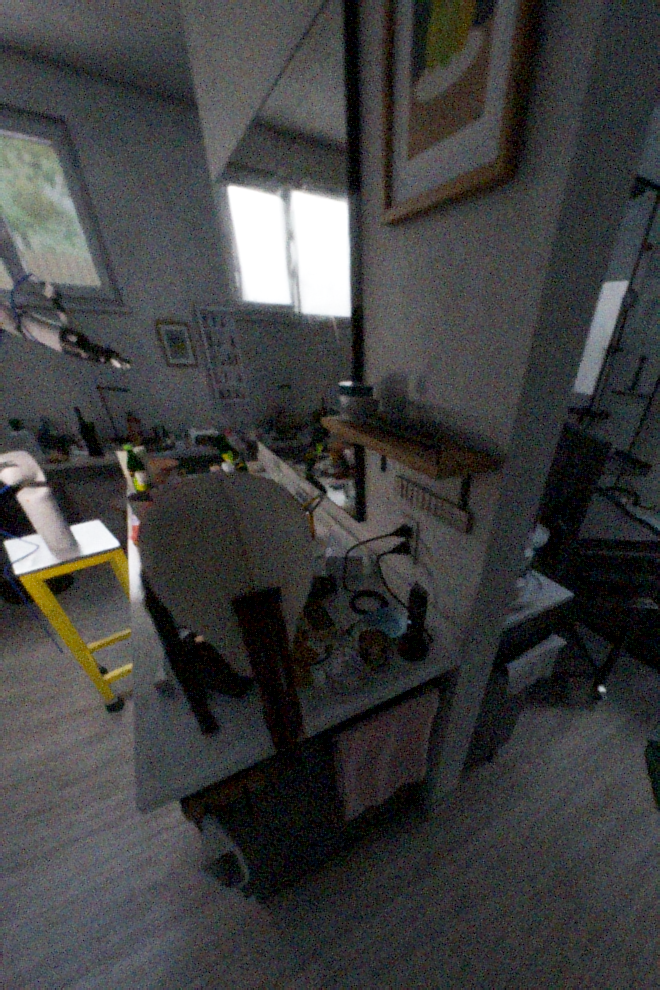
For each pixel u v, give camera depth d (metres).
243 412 3.150
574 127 0.366
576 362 0.530
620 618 1.518
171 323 2.599
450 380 0.611
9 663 1.850
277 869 1.029
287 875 1.087
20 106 1.888
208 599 0.374
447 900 1.125
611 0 0.323
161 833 1.247
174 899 1.103
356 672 0.708
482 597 0.731
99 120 2.032
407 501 0.834
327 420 0.781
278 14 0.729
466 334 0.555
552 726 1.660
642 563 1.343
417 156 0.529
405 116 0.528
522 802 1.377
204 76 1.144
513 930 1.073
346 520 1.183
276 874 1.043
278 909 1.093
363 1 0.543
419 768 0.965
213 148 1.257
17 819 1.266
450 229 0.526
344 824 1.113
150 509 0.364
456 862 1.209
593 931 1.078
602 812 1.358
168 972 0.977
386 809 1.233
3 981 0.952
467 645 0.802
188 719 0.655
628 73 0.362
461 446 0.618
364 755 0.808
